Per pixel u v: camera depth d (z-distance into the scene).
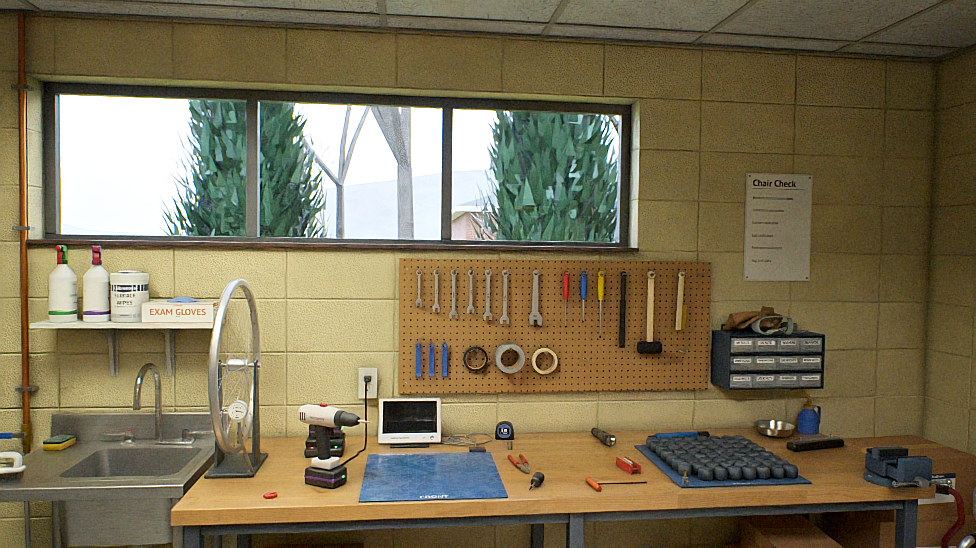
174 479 2.023
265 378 2.486
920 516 2.411
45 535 2.414
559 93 2.576
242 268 2.460
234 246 2.431
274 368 2.488
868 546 2.441
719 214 2.674
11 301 2.368
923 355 2.809
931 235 2.786
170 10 2.317
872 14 2.259
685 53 2.630
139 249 2.414
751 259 2.693
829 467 2.220
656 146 2.631
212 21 2.412
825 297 2.744
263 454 2.244
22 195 2.329
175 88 2.510
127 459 2.317
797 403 2.748
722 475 2.057
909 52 2.675
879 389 2.790
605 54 2.591
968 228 2.599
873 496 2.037
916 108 2.759
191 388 2.455
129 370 2.426
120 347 2.419
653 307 2.592
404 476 2.071
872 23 2.347
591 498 1.928
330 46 2.466
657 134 2.629
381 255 2.519
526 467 2.145
